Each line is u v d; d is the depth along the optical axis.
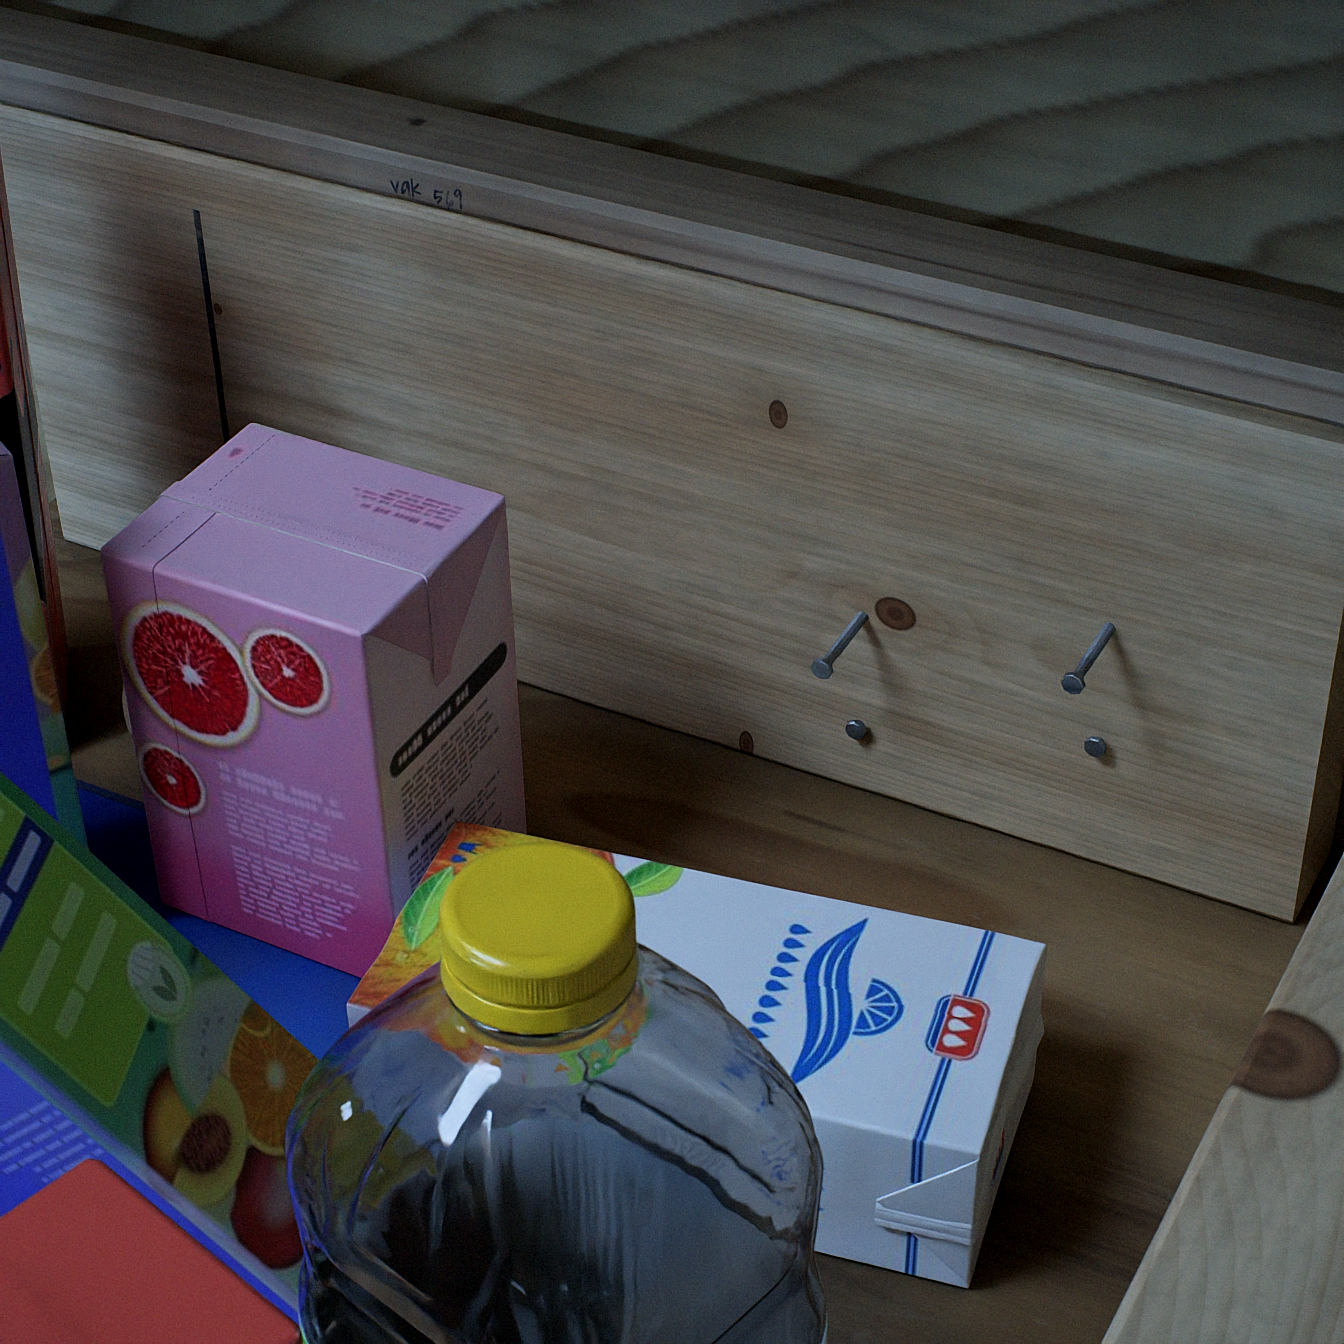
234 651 0.851
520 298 0.942
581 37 0.937
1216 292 0.853
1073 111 0.864
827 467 0.920
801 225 0.892
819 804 0.992
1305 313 0.842
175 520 0.869
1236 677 0.888
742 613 0.975
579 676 1.032
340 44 0.988
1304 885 0.936
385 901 0.885
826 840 0.976
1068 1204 0.840
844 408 0.903
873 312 0.880
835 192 0.923
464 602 0.870
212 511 0.872
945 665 0.944
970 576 0.917
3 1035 0.666
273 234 0.980
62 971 0.691
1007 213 0.896
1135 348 0.839
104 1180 0.546
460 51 0.964
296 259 0.982
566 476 0.978
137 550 0.856
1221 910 0.944
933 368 0.877
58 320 1.059
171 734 0.888
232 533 0.863
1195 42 0.832
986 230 0.887
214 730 0.876
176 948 0.730
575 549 0.996
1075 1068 0.885
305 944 0.919
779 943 0.844
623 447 0.958
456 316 0.961
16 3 1.052
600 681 1.028
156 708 0.885
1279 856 0.921
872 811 0.988
